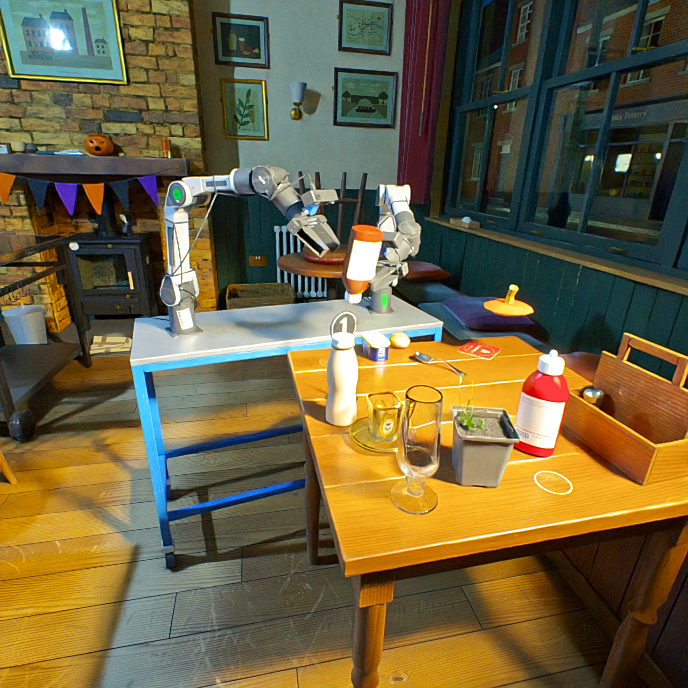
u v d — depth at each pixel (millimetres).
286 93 3299
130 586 1312
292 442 2022
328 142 3489
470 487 680
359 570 558
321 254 983
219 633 1185
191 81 2833
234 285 3639
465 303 2070
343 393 806
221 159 3377
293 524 1555
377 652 690
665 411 711
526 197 2297
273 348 1243
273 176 981
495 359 1152
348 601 1282
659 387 718
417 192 3082
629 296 1585
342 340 774
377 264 1059
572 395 816
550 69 2114
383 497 654
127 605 1255
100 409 2256
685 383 1397
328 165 3554
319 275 2118
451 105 3029
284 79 3262
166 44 2741
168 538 1337
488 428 684
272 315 1465
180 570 1368
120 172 2778
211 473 1804
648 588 823
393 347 1214
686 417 679
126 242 3078
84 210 3320
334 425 833
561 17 2036
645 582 826
